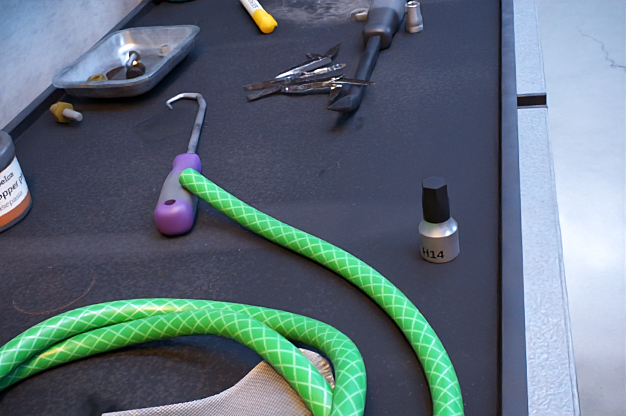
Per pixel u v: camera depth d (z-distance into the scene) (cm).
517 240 48.8
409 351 43.7
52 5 92.4
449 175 58.6
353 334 45.6
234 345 46.4
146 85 78.3
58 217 62.5
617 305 181.4
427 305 46.7
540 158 70.0
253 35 91.4
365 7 93.5
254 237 55.7
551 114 263.2
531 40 92.5
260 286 50.8
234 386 41.6
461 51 77.9
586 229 207.3
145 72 83.8
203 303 47.8
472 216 53.7
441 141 63.2
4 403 45.3
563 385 47.6
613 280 188.8
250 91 77.7
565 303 53.7
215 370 44.8
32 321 51.5
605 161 233.7
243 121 72.2
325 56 79.9
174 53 81.4
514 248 48.2
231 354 45.8
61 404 44.5
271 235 53.7
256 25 94.2
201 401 41.9
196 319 43.9
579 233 206.4
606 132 247.7
